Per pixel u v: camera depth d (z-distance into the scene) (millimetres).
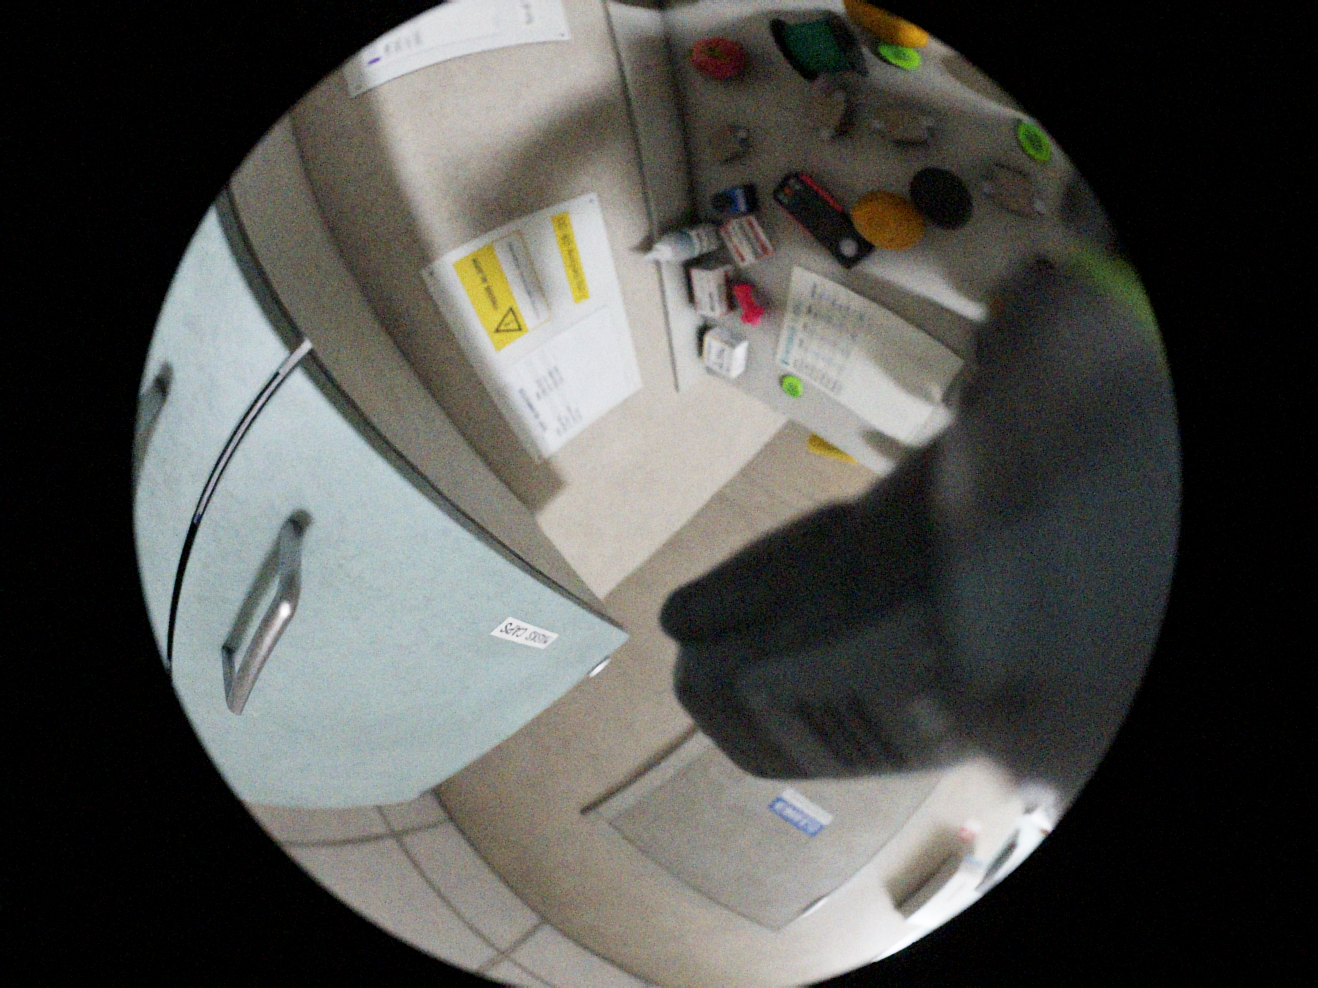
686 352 678
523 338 423
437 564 138
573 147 267
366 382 111
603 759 821
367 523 98
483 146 199
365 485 91
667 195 395
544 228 333
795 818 591
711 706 58
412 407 190
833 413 558
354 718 126
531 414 514
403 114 98
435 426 241
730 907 379
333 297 103
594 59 157
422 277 267
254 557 54
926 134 103
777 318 510
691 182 399
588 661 396
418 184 185
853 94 123
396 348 271
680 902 425
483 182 237
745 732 52
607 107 238
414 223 216
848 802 577
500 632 210
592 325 492
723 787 713
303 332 56
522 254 338
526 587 204
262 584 59
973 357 270
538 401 509
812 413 602
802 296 436
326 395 66
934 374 338
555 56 131
